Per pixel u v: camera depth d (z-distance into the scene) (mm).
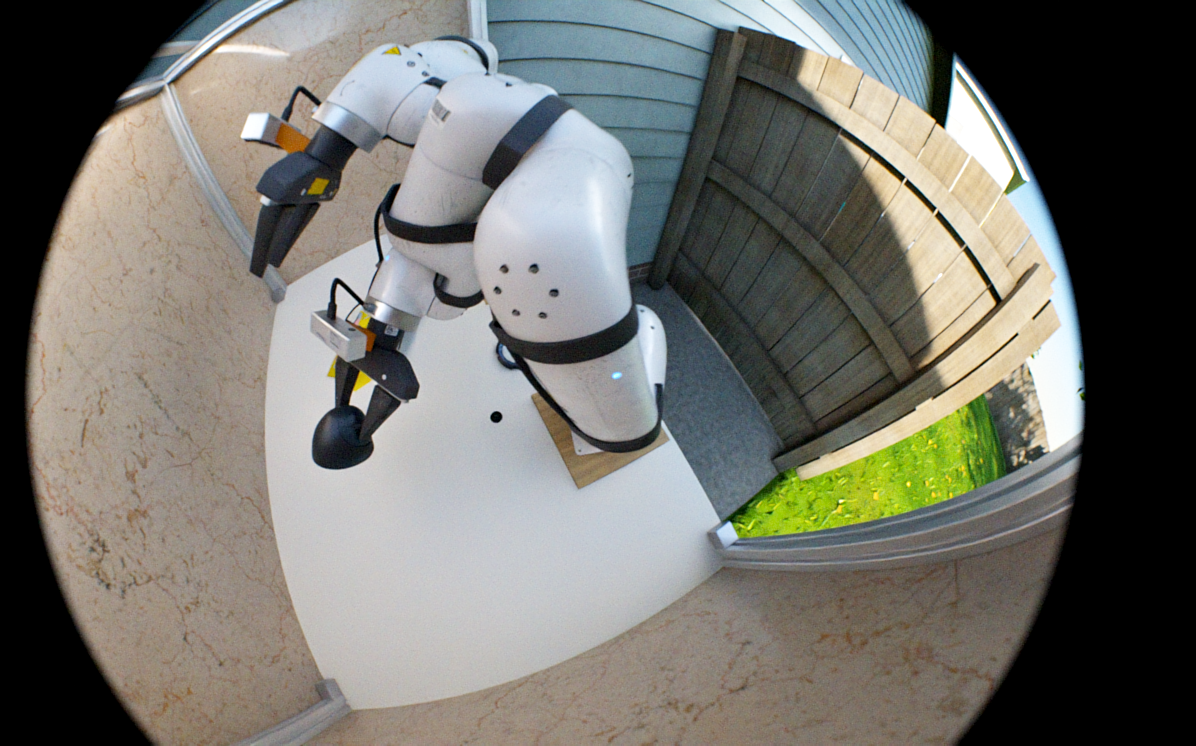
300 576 408
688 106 855
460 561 458
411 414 569
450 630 403
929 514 106
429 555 459
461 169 161
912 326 555
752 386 1591
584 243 116
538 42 500
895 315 620
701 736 116
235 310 488
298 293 735
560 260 118
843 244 729
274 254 206
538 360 171
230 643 172
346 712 273
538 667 381
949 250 284
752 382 1580
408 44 332
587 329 145
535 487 518
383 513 484
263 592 318
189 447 270
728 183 1073
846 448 1043
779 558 312
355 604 403
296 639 325
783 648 163
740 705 129
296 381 596
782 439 1518
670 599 433
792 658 142
